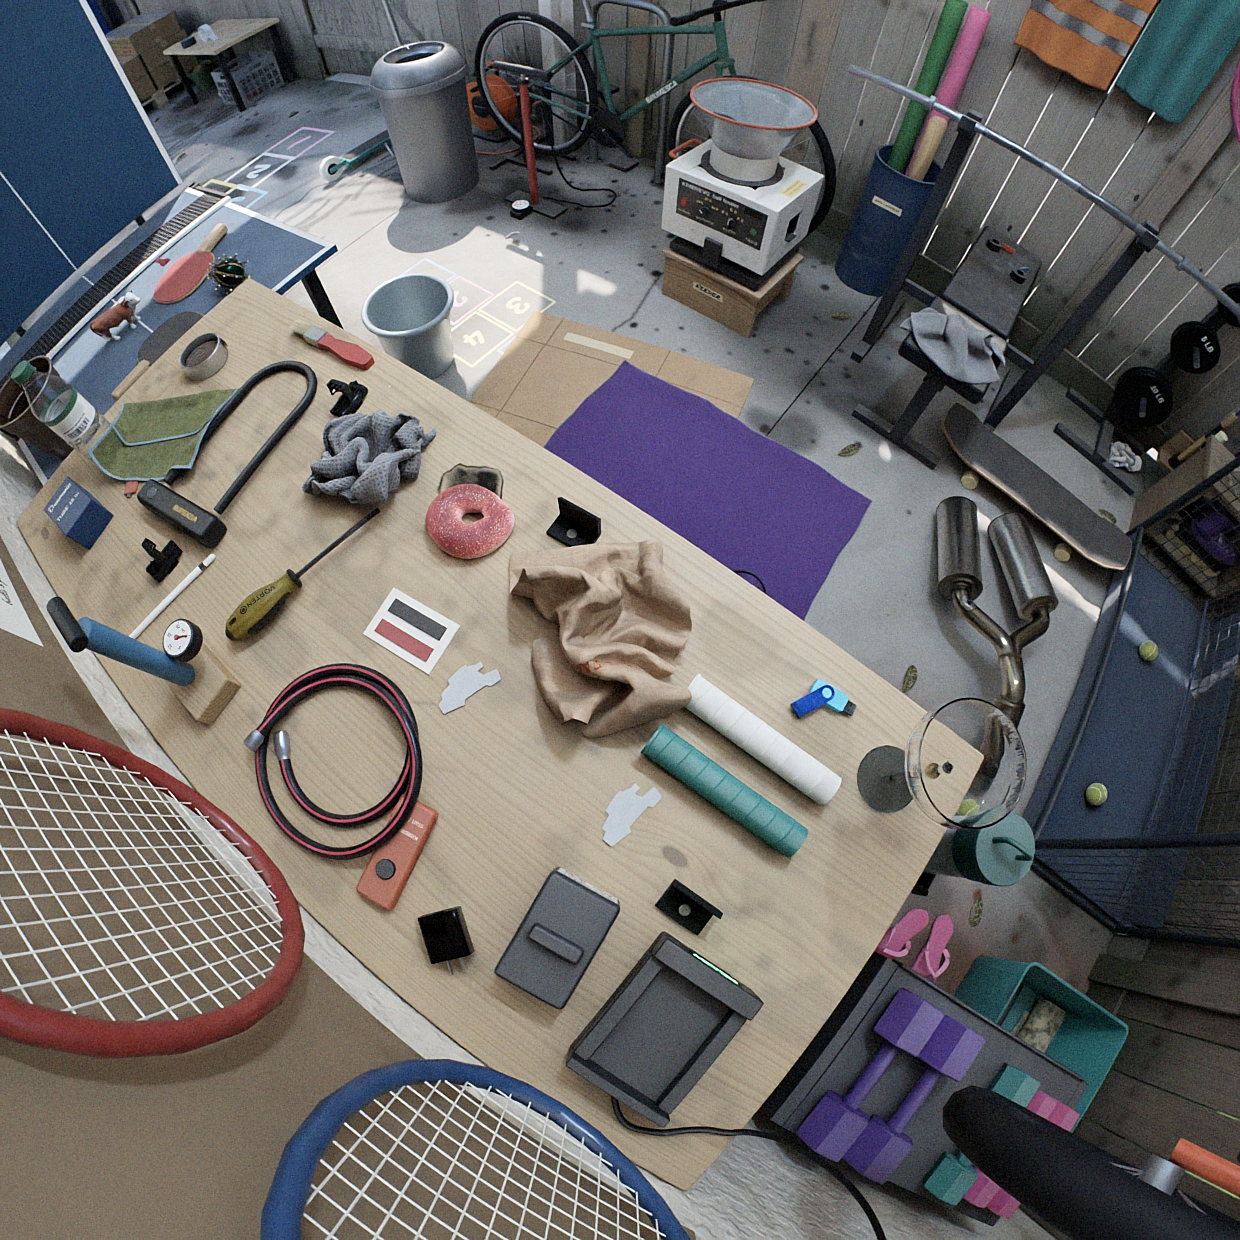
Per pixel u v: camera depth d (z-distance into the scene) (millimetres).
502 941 519
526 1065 483
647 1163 453
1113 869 1330
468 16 1890
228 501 633
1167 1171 237
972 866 585
